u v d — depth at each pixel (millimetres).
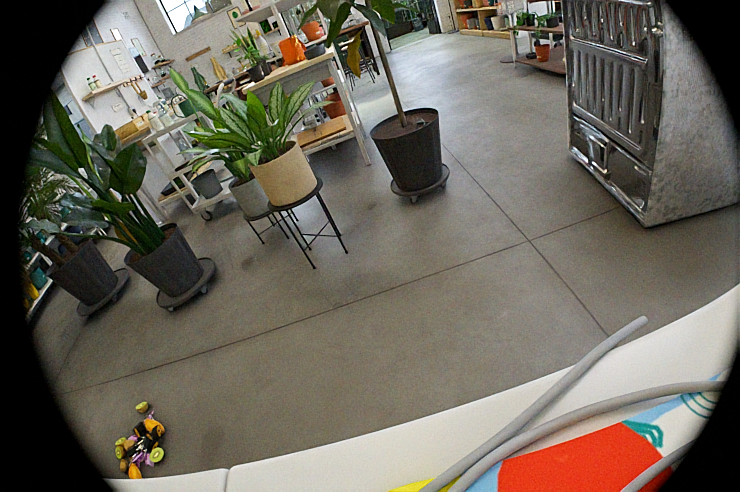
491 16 5415
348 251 1749
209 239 2481
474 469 73
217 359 1423
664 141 951
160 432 1131
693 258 1028
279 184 1416
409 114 1925
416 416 963
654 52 846
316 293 1563
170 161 2922
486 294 1235
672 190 1063
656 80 886
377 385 1087
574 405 82
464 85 3477
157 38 6639
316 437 1005
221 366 1382
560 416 79
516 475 72
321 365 1225
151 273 1676
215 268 2087
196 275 1869
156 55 6620
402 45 8067
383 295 1407
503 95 2862
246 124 1456
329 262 1727
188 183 3093
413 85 4191
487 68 3765
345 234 1892
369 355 1192
